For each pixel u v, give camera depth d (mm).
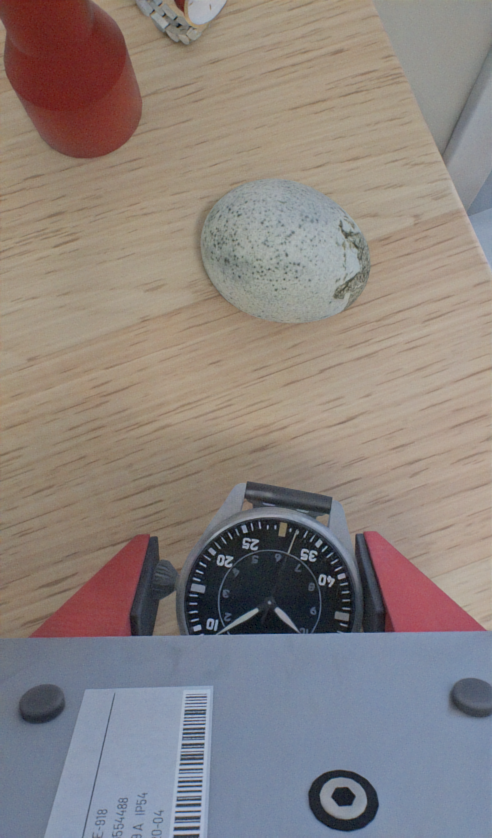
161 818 80
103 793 83
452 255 230
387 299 228
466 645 107
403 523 217
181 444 222
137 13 246
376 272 230
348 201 234
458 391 223
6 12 181
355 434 221
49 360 227
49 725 93
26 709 94
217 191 235
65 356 227
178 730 92
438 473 219
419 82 511
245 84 241
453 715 94
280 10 245
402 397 223
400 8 425
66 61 199
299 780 85
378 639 109
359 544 169
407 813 80
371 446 221
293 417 223
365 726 92
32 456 222
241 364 226
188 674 102
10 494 221
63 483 221
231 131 238
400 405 223
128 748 89
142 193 236
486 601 213
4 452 223
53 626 139
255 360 226
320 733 91
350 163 236
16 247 234
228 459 221
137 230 234
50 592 216
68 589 216
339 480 219
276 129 238
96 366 227
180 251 232
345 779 84
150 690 99
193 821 79
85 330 229
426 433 221
